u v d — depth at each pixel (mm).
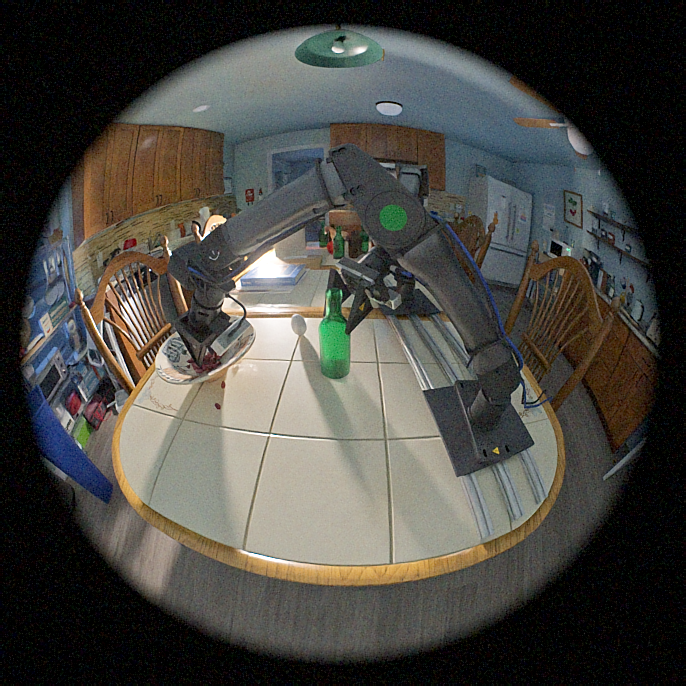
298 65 599
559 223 1752
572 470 719
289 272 949
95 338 392
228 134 2060
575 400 1194
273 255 1395
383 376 505
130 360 1236
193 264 305
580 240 1393
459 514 249
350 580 182
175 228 2118
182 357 486
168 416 394
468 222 1129
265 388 477
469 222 1117
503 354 255
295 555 214
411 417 413
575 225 1381
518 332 2065
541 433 334
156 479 271
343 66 416
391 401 447
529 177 2032
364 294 410
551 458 277
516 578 317
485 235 928
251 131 2223
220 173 2293
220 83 571
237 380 494
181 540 189
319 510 276
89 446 795
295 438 380
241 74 543
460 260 1224
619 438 507
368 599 477
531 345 615
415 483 306
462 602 335
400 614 369
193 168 1723
